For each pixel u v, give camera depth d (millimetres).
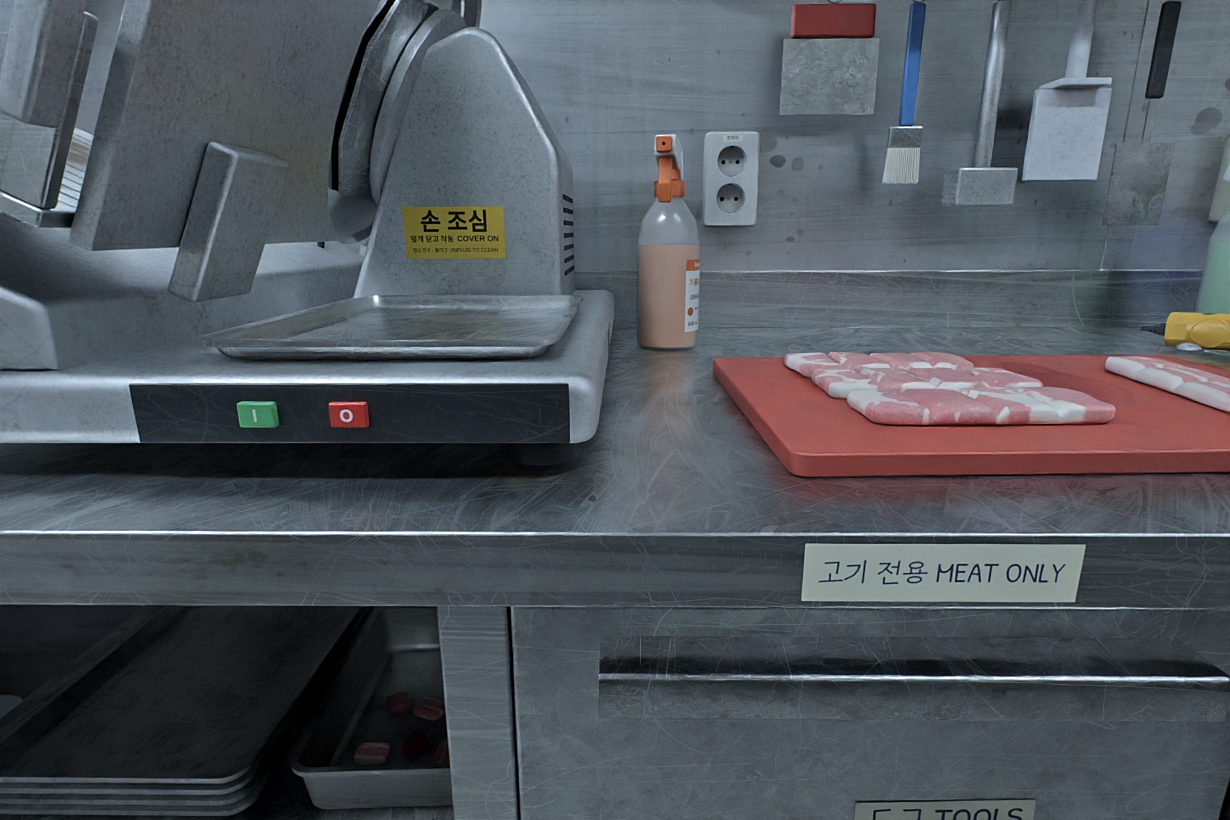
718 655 341
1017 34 887
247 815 566
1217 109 907
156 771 569
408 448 446
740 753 376
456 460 422
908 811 384
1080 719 327
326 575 329
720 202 926
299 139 507
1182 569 321
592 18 890
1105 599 326
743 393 528
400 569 327
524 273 687
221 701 653
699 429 485
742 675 326
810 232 956
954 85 904
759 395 520
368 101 590
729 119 919
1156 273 951
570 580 327
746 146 894
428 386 368
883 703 327
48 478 395
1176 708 325
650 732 373
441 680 732
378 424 374
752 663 334
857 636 356
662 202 747
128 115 339
